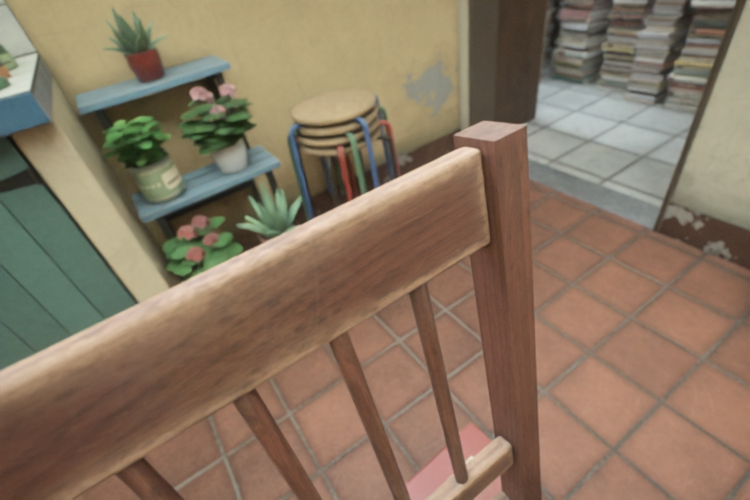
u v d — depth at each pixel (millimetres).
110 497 1062
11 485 176
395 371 1222
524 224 288
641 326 1209
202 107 1103
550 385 1111
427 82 1895
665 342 1157
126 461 201
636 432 985
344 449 1064
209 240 1119
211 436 1151
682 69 2114
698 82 2078
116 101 1118
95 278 990
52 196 863
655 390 1056
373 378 1215
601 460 950
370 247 235
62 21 1115
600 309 1279
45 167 834
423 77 1869
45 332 985
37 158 819
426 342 299
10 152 790
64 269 942
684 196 1373
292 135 1381
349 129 1343
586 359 1154
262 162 1279
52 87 1035
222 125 1127
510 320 322
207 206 1590
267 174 1280
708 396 1024
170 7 1232
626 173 1829
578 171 1901
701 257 1380
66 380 173
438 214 254
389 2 1609
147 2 1196
